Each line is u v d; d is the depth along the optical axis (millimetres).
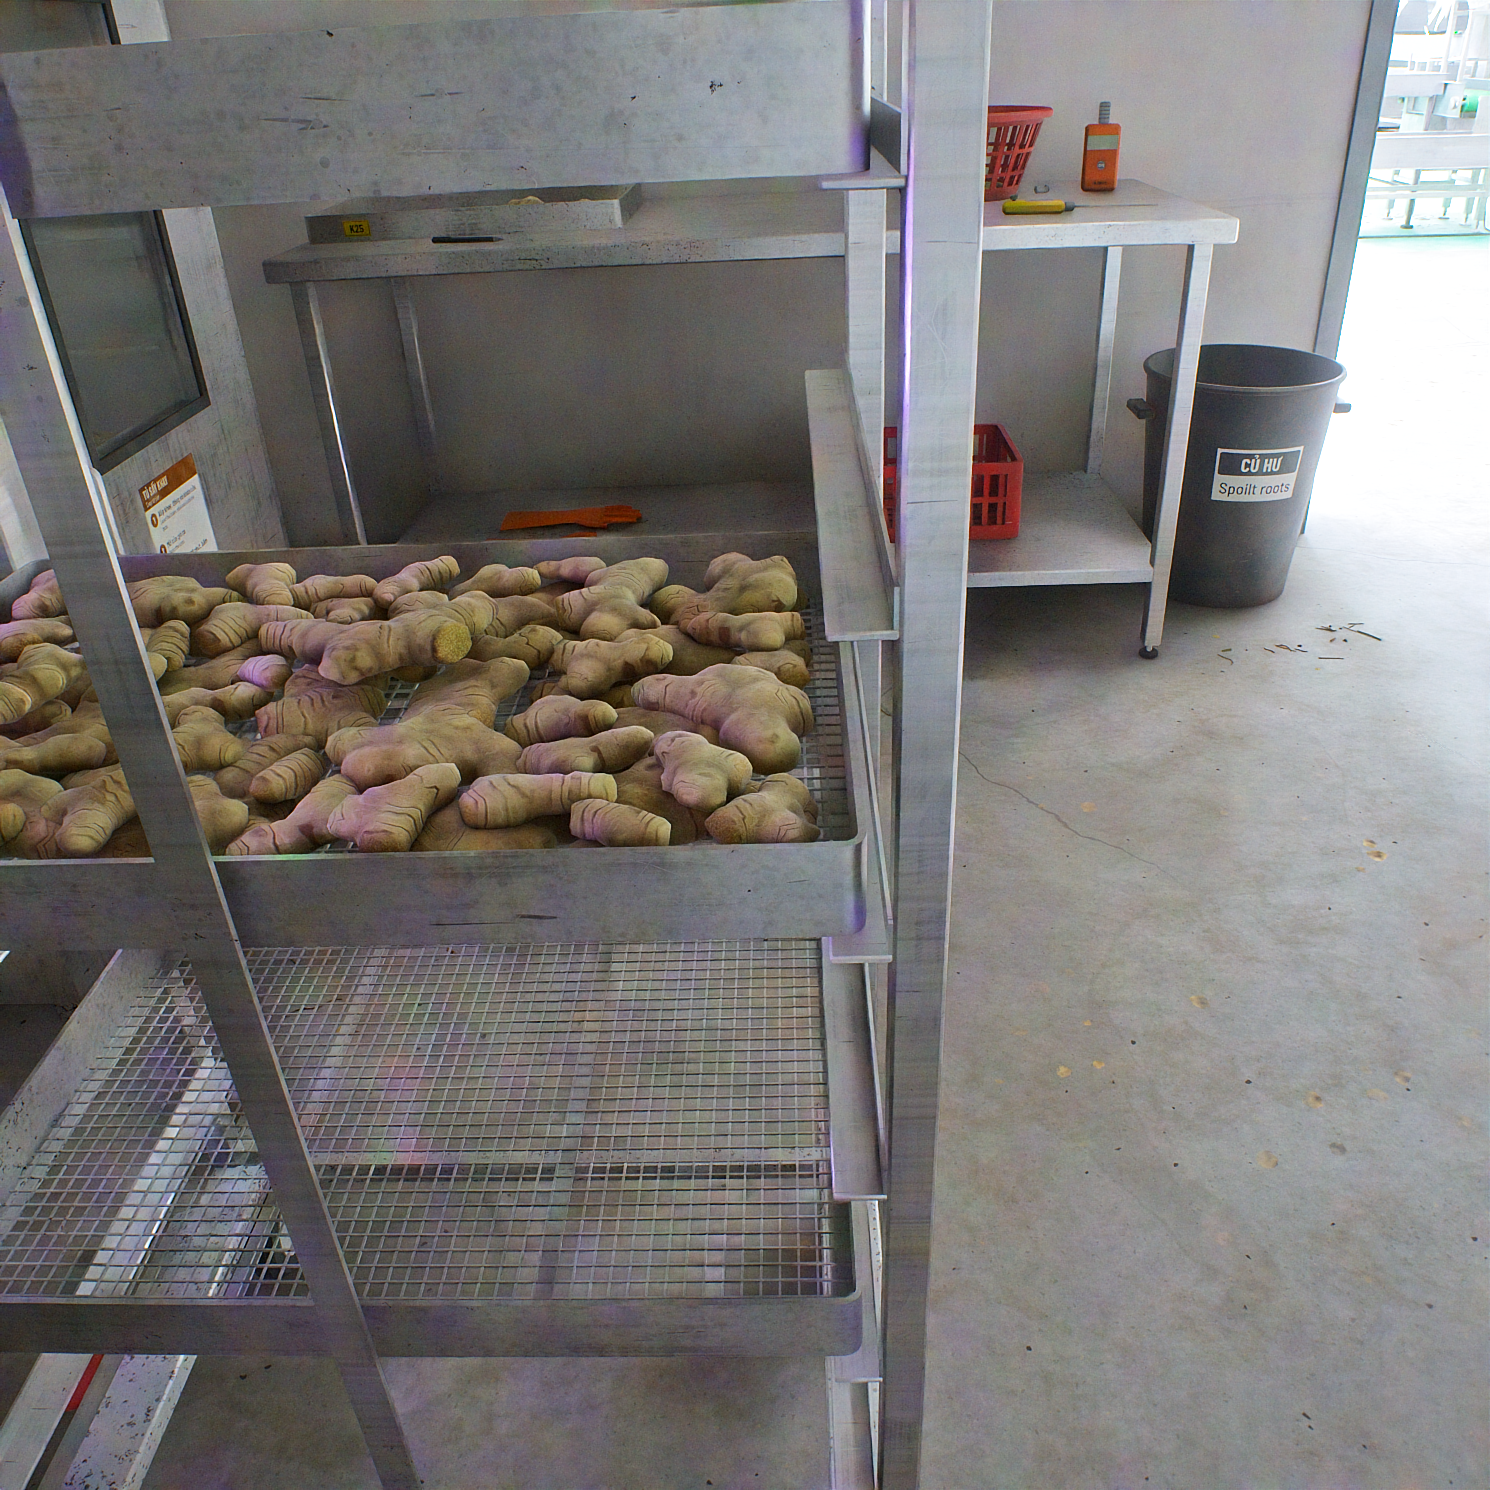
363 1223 1371
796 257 2100
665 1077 1549
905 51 378
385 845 565
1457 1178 1354
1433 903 1778
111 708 489
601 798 585
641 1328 710
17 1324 725
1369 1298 1232
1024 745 2225
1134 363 2884
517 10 2543
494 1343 721
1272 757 2151
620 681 736
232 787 641
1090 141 2421
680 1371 1201
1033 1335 1217
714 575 830
